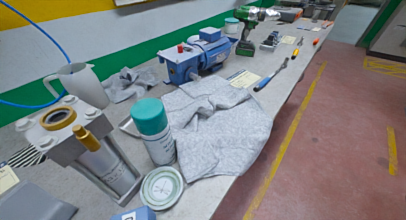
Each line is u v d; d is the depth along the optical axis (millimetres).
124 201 328
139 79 649
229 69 758
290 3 1500
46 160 421
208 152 393
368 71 2444
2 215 324
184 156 375
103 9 585
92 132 208
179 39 945
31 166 410
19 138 475
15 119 528
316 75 2379
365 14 4881
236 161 405
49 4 474
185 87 586
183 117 466
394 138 1536
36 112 557
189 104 517
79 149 201
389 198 1156
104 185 270
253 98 542
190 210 333
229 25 1064
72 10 520
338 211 1101
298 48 881
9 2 417
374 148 1459
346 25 4114
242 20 759
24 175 392
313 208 1116
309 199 1158
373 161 1367
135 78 662
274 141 1529
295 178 1269
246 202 1148
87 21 563
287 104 1914
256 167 1340
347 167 1330
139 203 344
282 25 1248
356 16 4729
